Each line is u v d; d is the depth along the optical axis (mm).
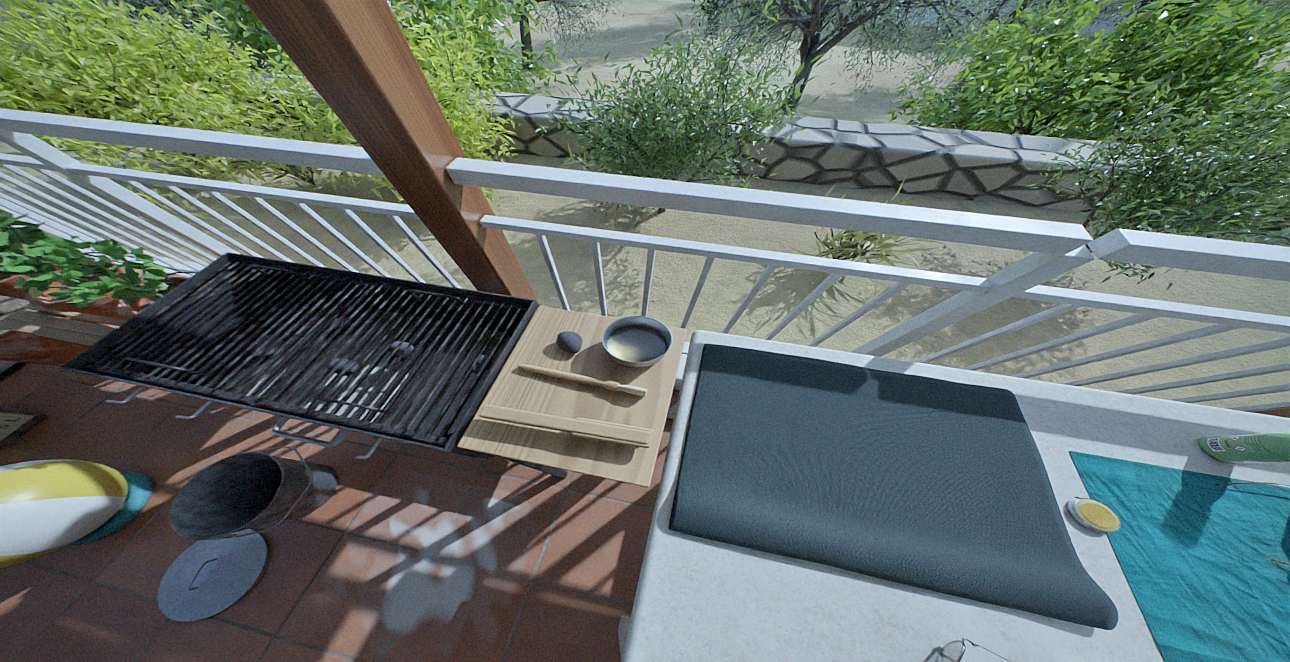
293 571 966
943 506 451
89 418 1230
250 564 961
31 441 1182
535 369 485
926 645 376
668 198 510
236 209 823
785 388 551
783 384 554
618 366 502
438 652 868
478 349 686
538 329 540
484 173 535
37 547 855
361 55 380
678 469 484
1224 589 404
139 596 934
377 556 987
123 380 485
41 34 1531
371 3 375
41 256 669
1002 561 410
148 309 564
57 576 961
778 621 388
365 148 504
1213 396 752
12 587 947
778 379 559
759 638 380
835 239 1522
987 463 482
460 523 1035
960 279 571
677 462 490
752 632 383
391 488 1092
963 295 613
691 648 375
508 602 925
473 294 594
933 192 2008
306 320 671
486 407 432
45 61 1638
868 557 406
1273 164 1104
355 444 1174
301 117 1526
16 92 1550
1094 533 438
